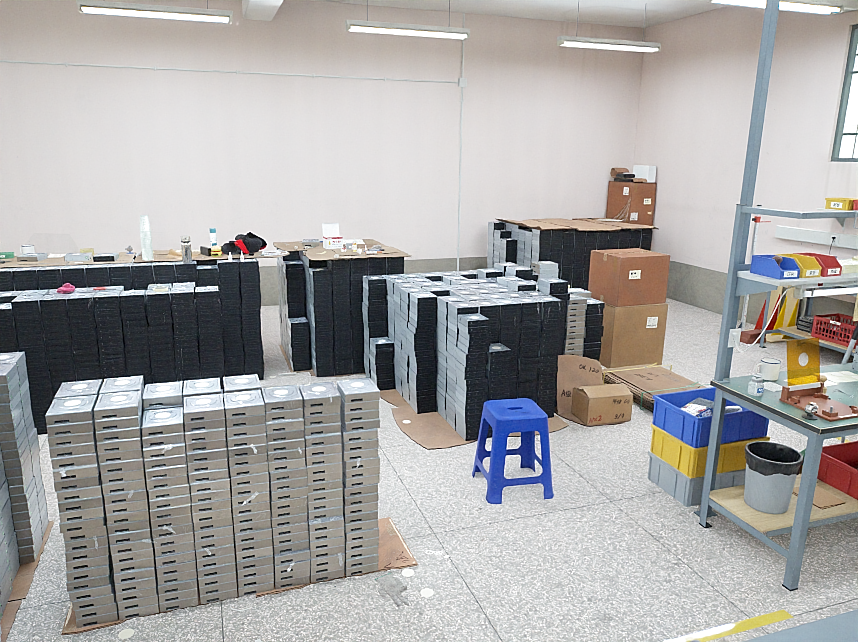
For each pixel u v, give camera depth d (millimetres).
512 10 7603
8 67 6466
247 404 2520
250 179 7447
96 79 6730
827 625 336
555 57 8266
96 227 7061
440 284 5089
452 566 2934
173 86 6971
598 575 2882
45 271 4594
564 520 3313
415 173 8048
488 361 4128
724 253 7550
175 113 7039
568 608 2671
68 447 2349
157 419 2484
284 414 2583
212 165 7283
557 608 2670
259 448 2568
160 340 4326
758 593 2774
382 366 5030
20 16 6398
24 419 2927
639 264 5492
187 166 7204
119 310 4199
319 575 2807
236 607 2656
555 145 8559
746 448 3100
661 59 8318
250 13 6739
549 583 2825
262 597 2718
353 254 5320
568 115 8515
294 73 7325
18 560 2885
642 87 8706
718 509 3161
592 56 8424
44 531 3147
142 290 4354
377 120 7745
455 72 7904
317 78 7416
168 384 2736
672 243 8371
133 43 6758
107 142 6899
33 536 2912
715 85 7496
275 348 6160
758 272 2911
